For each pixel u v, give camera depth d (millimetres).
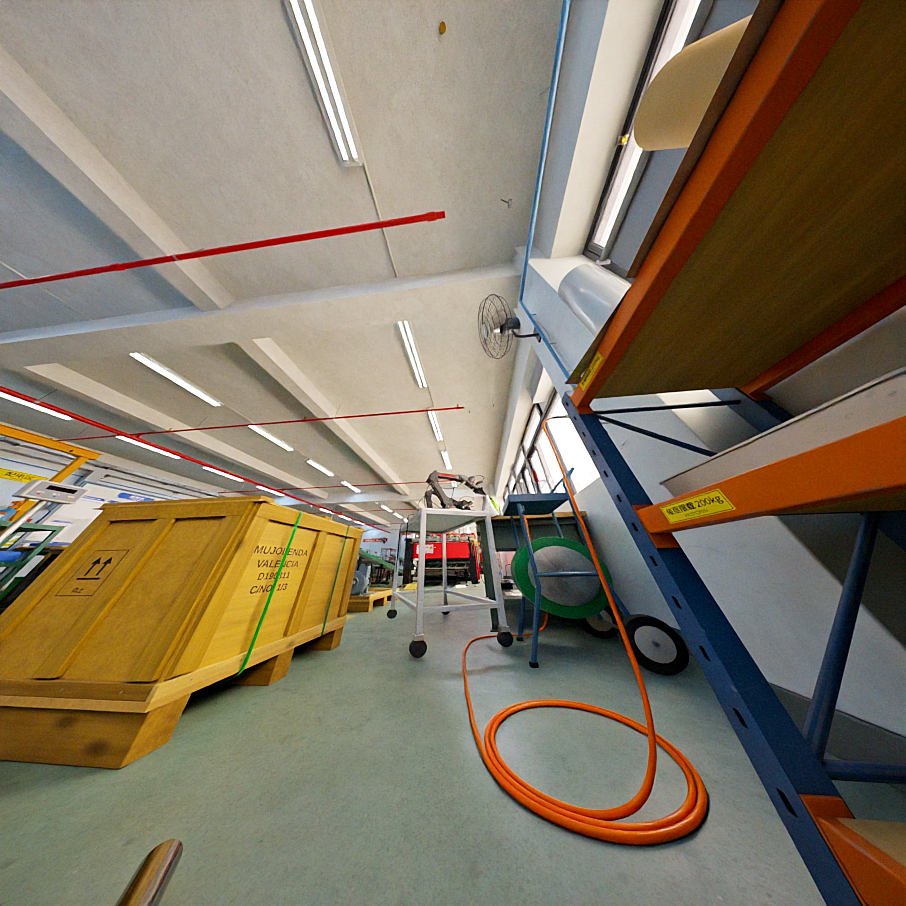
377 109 1469
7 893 262
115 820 337
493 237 2049
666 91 406
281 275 2290
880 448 173
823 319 438
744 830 311
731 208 299
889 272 368
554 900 249
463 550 4425
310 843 305
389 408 4228
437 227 1984
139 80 1370
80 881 271
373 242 2069
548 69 1358
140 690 483
